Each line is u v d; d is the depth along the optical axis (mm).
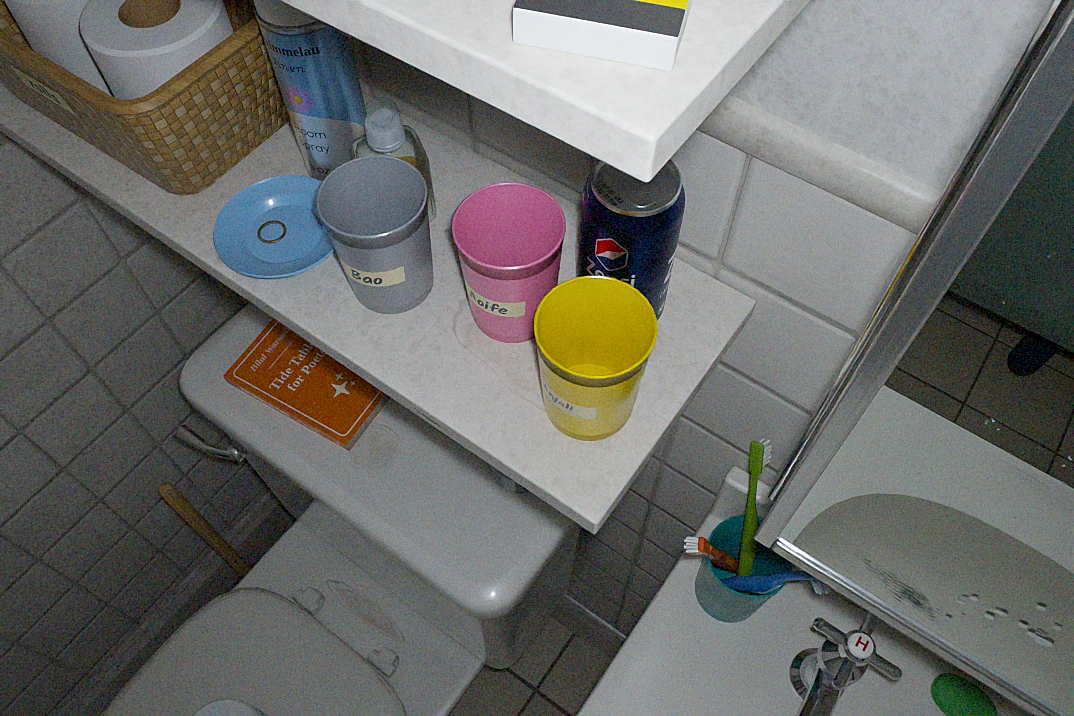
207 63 547
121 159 625
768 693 727
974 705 707
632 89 243
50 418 1014
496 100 262
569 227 607
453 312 567
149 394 1142
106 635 1341
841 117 429
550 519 852
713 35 256
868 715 717
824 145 443
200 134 581
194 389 935
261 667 1107
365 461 886
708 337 556
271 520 1578
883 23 379
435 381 538
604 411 476
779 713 718
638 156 241
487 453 513
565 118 248
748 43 259
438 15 261
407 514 854
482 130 627
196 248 597
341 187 527
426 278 555
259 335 952
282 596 1168
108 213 934
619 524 1045
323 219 495
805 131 447
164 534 1337
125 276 1001
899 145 420
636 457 509
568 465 506
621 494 504
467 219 513
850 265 499
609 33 240
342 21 281
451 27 258
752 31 258
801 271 528
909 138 413
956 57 369
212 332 1187
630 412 507
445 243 599
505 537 841
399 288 540
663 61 244
